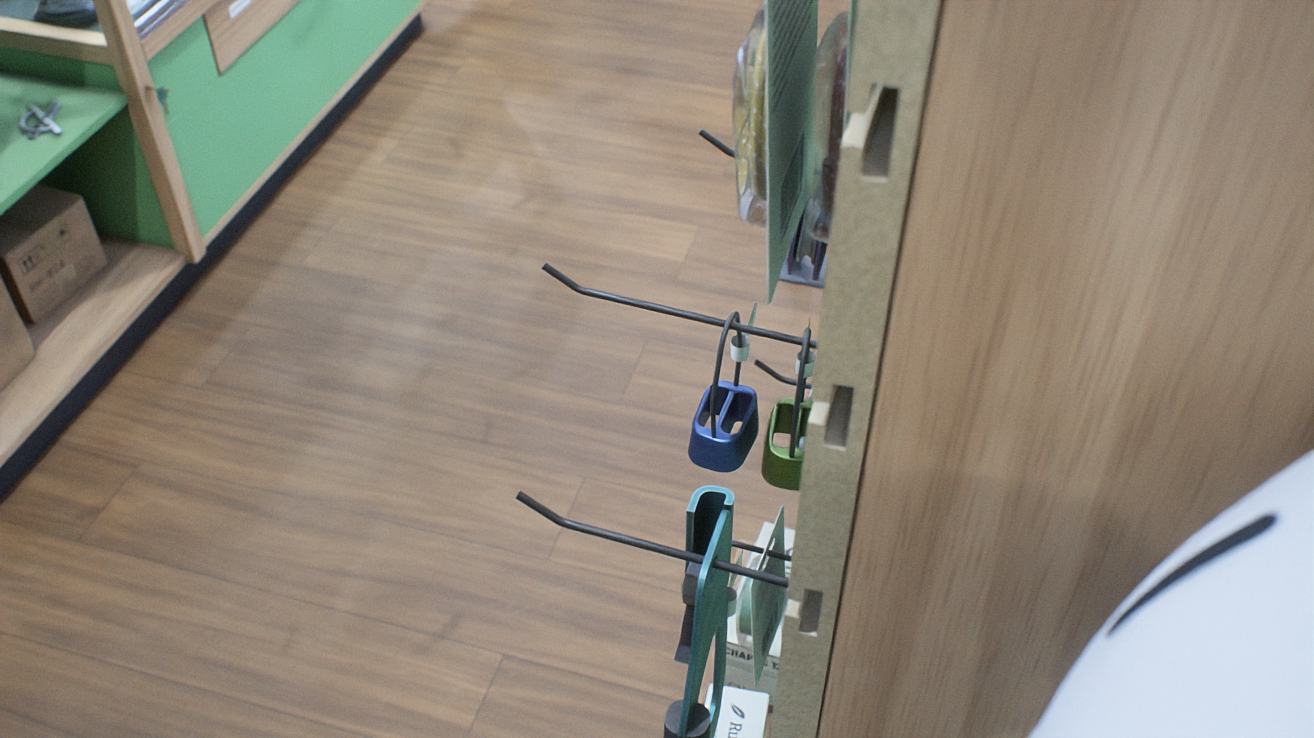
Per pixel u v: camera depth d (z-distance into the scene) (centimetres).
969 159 30.4
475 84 314.3
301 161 289.4
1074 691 23.8
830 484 39.7
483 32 333.5
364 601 200.2
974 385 35.2
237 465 221.4
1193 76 27.4
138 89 221.5
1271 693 18.2
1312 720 17.4
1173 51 27.2
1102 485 36.3
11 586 202.4
